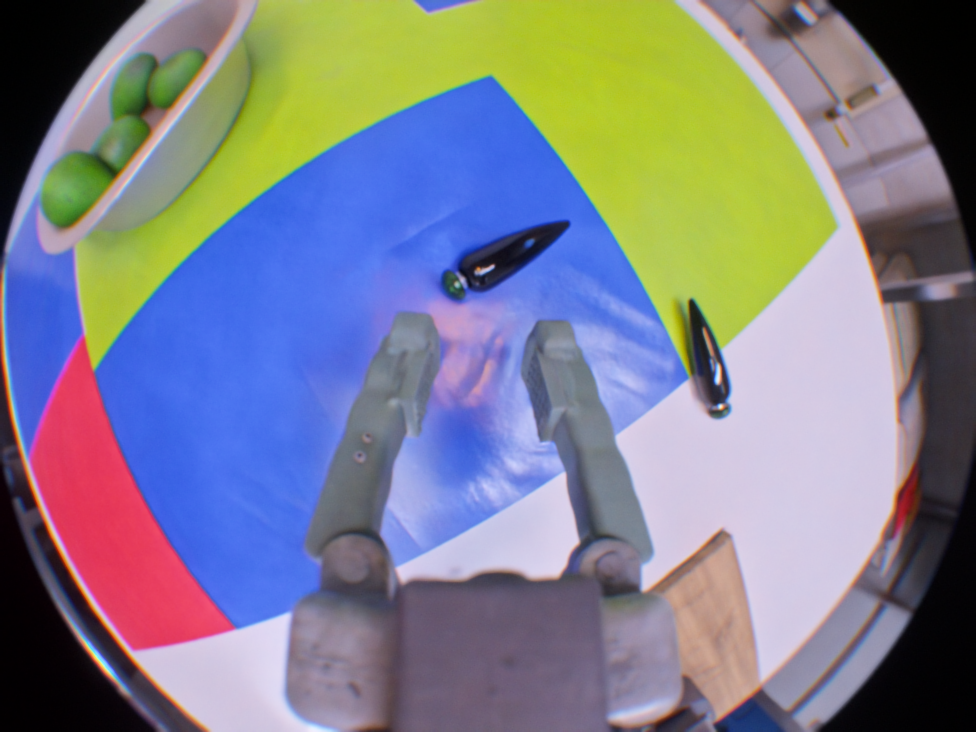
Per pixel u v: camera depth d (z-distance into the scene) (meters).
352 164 0.198
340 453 0.098
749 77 0.232
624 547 0.082
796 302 0.234
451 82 0.203
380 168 0.199
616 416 0.216
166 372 0.185
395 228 0.201
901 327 0.379
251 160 0.189
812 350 0.237
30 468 0.148
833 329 0.242
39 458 0.154
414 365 0.124
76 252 0.166
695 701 0.174
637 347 0.217
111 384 0.178
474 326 0.207
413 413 0.116
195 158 0.163
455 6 0.201
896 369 0.397
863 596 0.524
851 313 0.247
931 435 0.466
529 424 0.210
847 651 0.394
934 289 0.216
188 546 0.186
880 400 0.259
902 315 0.379
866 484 0.260
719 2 0.477
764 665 0.252
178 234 0.184
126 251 0.177
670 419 0.221
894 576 0.442
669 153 0.219
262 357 0.194
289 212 0.194
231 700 0.185
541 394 0.126
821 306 0.239
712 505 0.227
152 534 0.182
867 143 0.396
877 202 0.471
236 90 0.161
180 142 0.136
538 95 0.209
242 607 0.191
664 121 0.219
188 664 0.181
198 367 0.189
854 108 0.335
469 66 0.203
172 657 0.178
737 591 0.219
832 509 0.249
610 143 0.214
